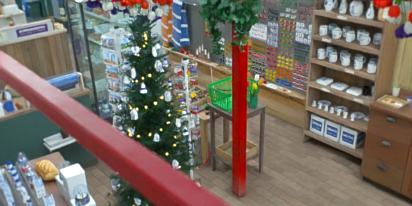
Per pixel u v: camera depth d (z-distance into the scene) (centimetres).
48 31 631.6
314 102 483.6
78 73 434.2
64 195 310.8
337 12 427.8
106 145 59.6
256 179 444.1
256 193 422.6
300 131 531.4
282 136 521.9
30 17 1106.9
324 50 458.1
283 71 533.4
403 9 254.3
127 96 264.3
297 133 527.2
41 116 414.3
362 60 423.5
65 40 656.7
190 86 498.9
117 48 359.1
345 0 431.3
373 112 395.8
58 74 666.6
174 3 639.2
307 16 480.5
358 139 459.3
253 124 551.2
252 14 333.6
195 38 648.1
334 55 443.5
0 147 397.0
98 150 61.9
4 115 392.8
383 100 397.1
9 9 607.4
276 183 436.4
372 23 392.1
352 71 424.2
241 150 396.0
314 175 447.1
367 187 426.2
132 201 296.6
